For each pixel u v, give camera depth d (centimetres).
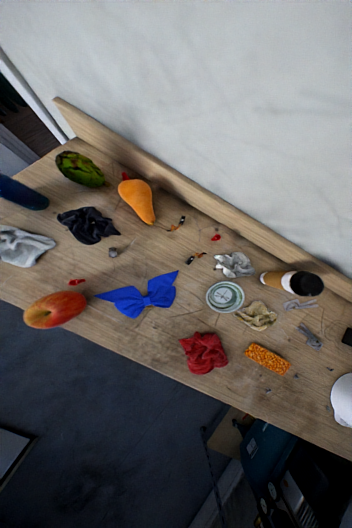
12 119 108.6
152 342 29.0
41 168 29.0
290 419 32.1
